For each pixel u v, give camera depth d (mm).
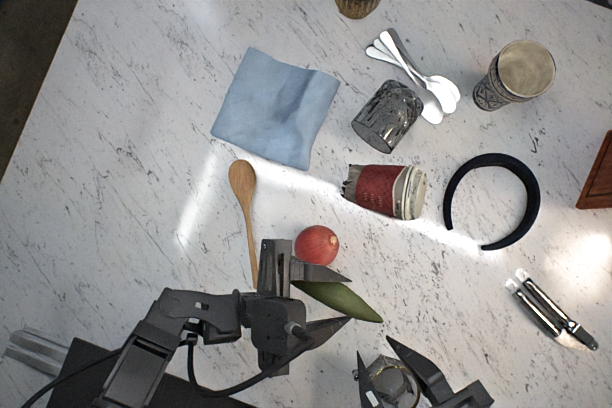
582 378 714
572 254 728
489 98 689
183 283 725
